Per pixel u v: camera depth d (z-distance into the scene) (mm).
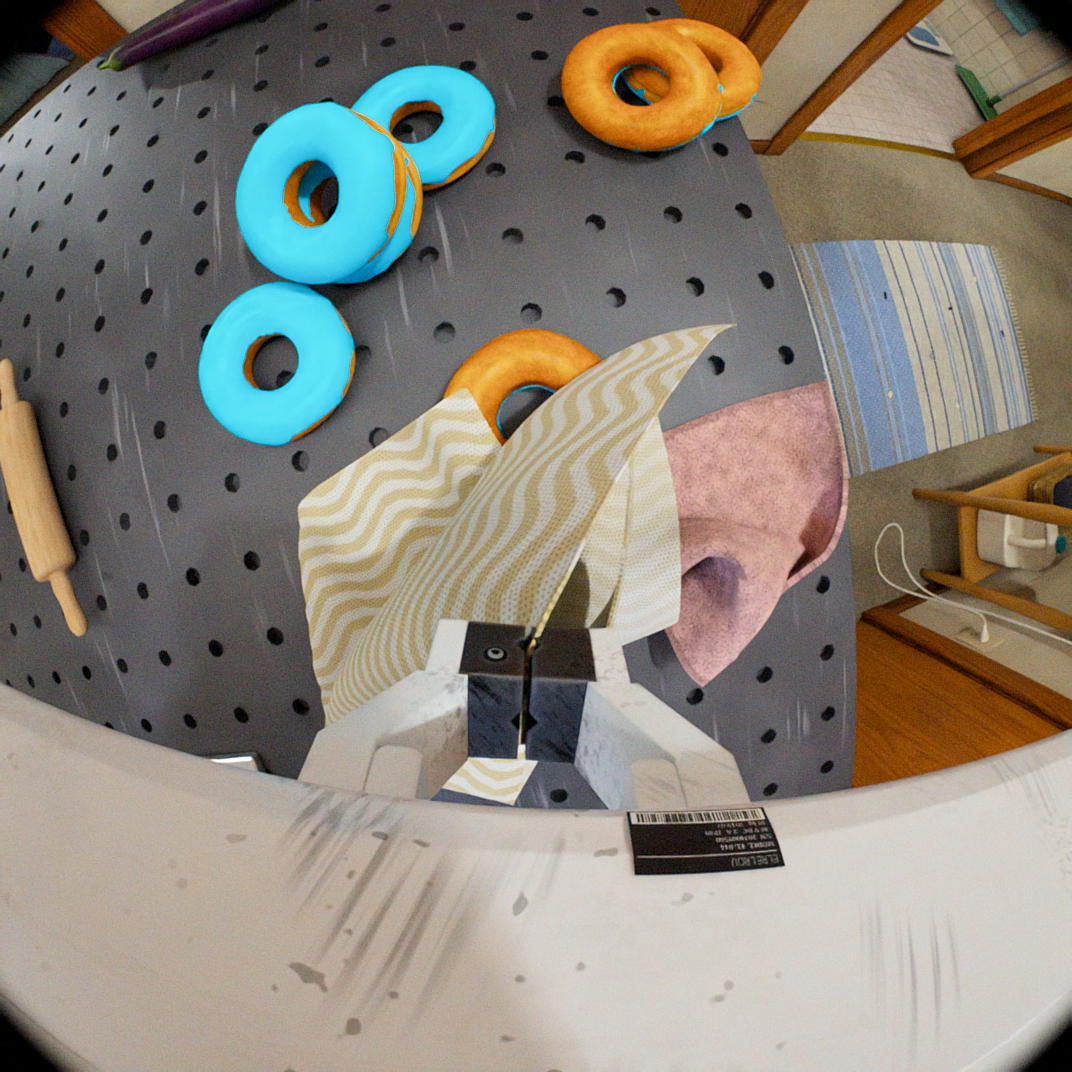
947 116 1030
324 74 260
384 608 207
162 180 263
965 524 1039
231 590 312
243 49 246
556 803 344
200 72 246
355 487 305
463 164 261
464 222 287
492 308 296
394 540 311
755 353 307
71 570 303
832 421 291
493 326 298
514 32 262
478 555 145
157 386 289
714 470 312
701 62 215
